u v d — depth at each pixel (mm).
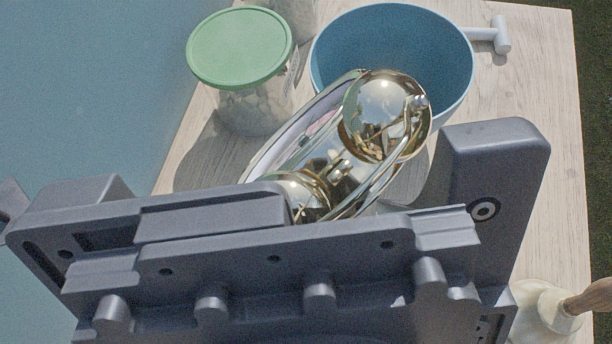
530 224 473
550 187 491
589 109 1508
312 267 74
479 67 580
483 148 81
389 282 77
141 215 81
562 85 554
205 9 593
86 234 86
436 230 75
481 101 554
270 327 77
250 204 79
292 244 69
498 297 110
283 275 75
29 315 363
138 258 72
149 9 462
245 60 467
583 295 330
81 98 383
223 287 75
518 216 94
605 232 1301
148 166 518
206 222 77
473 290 75
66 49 354
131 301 79
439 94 511
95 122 408
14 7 298
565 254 454
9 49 300
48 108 347
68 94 366
